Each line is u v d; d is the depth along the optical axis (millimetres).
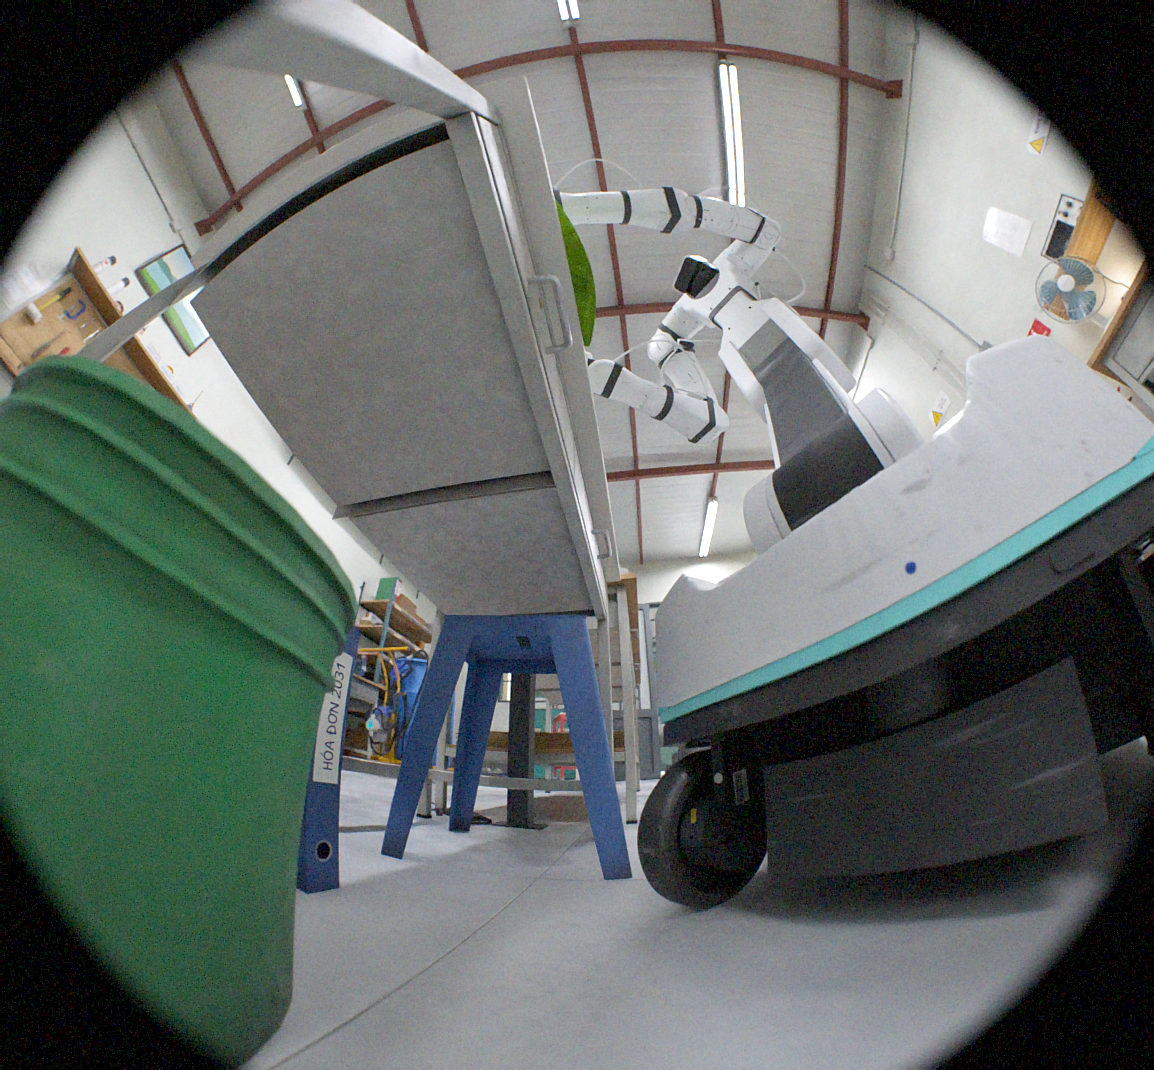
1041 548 88
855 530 196
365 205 230
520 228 328
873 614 170
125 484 57
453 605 1008
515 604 997
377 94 74
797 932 143
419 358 410
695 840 274
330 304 322
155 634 62
